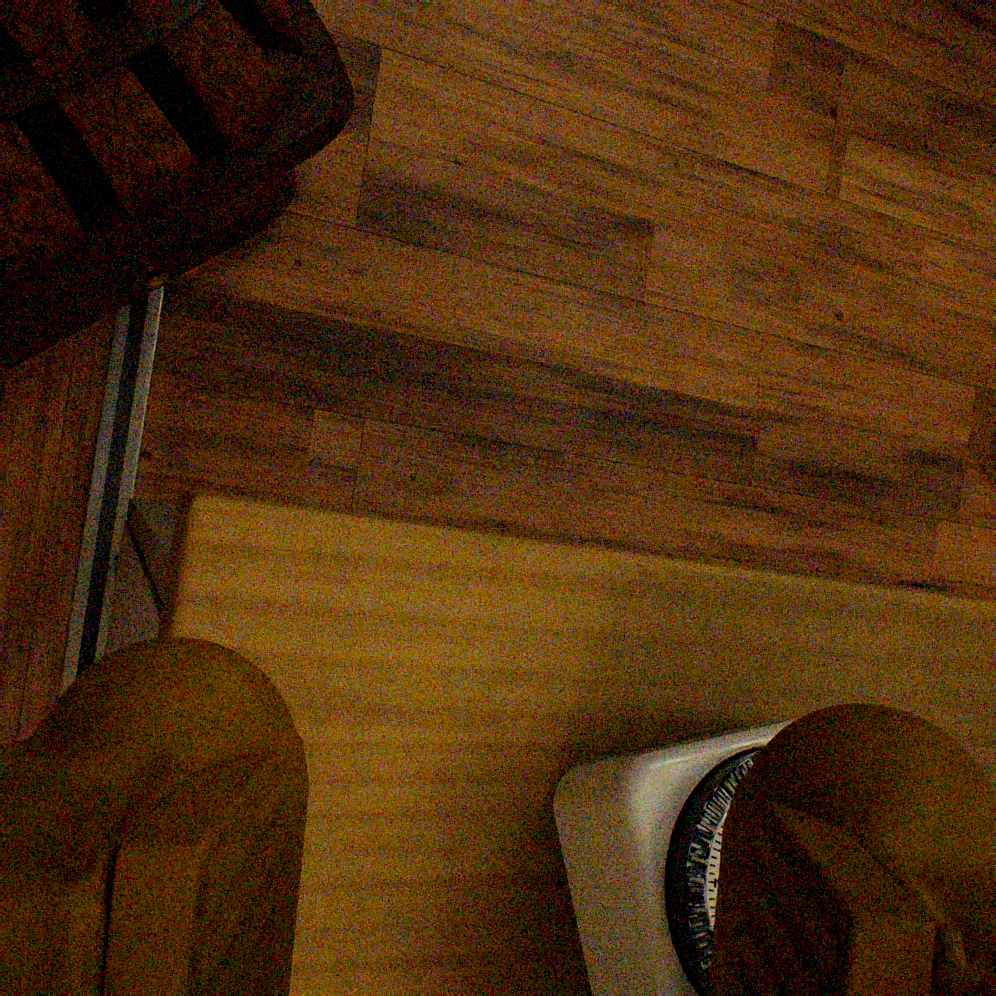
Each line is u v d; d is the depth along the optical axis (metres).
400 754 0.241
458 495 1.073
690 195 1.168
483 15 1.056
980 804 0.089
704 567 0.274
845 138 1.253
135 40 0.541
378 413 1.033
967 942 0.070
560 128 1.098
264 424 0.988
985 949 0.069
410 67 1.028
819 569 1.272
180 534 0.224
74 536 0.925
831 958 0.066
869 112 1.266
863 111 1.262
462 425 1.070
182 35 0.563
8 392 0.897
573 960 0.263
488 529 0.260
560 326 1.110
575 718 0.260
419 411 1.050
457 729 0.247
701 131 1.169
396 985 0.244
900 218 1.295
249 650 0.226
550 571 0.255
